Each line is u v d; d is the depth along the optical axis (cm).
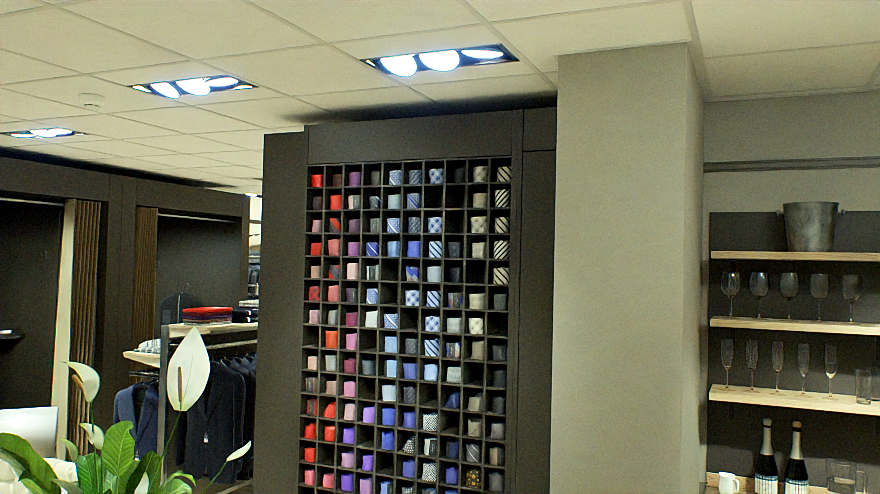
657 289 234.3
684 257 233.0
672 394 231.2
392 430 341.0
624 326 238.2
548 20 217.2
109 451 166.3
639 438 234.9
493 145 307.9
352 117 367.4
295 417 345.0
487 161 316.8
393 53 254.7
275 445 355.3
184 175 636.2
